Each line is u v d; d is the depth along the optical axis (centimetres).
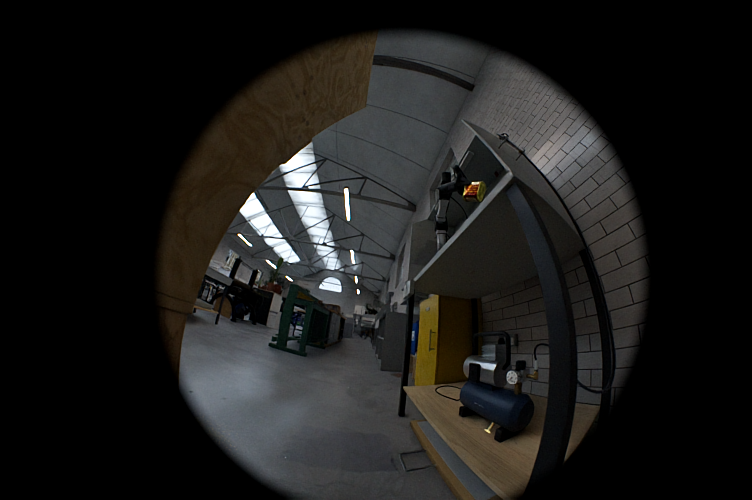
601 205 29.5
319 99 22.4
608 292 28.4
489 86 92.0
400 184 448.8
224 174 10.9
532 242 20.4
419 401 56.5
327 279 1814.7
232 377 49.0
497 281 77.0
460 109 187.0
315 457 25.9
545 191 31.8
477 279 77.2
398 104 230.7
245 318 344.6
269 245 985.6
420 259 117.2
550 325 15.1
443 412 45.1
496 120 98.6
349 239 1009.4
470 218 40.0
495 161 71.1
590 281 31.8
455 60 99.2
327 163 519.7
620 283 23.0
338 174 548.6
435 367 92.8
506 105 77.5
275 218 807.3
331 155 471.5
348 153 431.8
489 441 23.4
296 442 29.7
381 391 108.7
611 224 26.1
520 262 54.8
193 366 30.5
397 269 667.7
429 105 208.5
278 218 823.3
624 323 18.9
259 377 67.8
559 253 42.6
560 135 40.1
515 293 87.2
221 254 602.7
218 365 50.1
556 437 6.9
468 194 57.0
